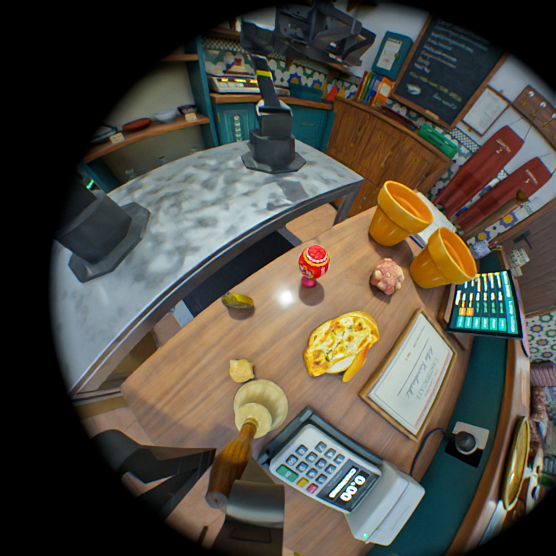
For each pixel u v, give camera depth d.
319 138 0.990
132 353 0.376
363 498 0.116
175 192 0.218
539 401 0.813
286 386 0.190
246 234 0.253
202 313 0.186
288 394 0.186
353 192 0.511
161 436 0.093
